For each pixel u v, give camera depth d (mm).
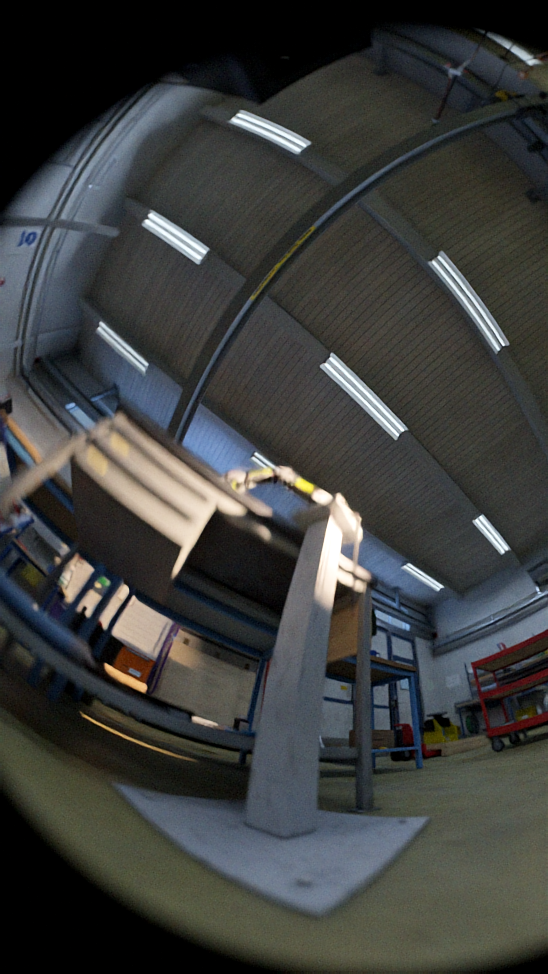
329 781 797
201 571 1007
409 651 5436
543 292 2488
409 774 1006
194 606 1187
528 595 5128
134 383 2842
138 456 541
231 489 760
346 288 2550
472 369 3260
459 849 146
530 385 3381
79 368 2261
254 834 155
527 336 2920
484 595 6117
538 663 2125
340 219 1954
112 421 492
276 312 2483
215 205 1493
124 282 1773
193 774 398
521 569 5758
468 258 2300
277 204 1699
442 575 6176
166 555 569
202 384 2117
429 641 6311
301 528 932
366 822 277
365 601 988
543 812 188
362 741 547
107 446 442
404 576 6105
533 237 1987
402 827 245
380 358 3150
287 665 462
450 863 113
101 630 826
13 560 811
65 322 1486
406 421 3735
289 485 1096
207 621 1301
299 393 3377
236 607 1174
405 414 3666
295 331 2661
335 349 3039
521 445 4033
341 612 1112
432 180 1593
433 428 3819
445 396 3509
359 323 2846
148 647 1851
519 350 3058
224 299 2416
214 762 708
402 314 2794
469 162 1340
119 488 452
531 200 1600
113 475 448
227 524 834
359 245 2201
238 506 780
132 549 555
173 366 2843
